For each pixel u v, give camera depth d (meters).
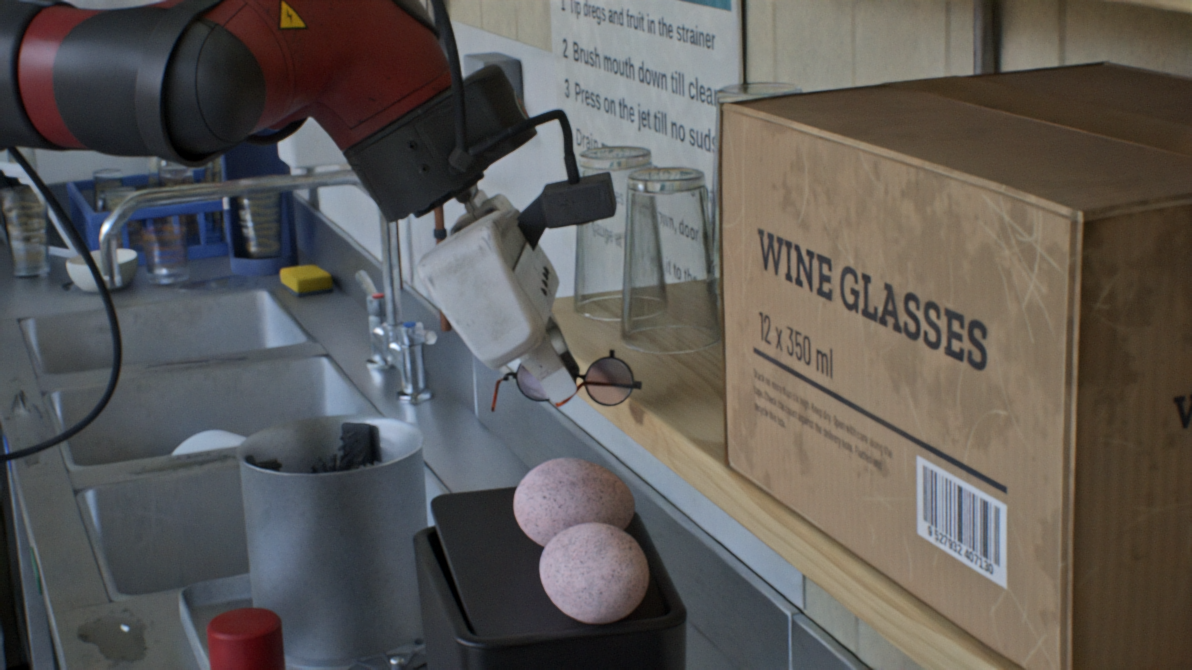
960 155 0.892
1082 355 0.788
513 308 1.116
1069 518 0.805
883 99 1.057
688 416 1.224
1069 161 0.866
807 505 1.035
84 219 3.659
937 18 1.381
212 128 1.071
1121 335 0.792
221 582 2.035
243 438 2.791
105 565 2.177
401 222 2.947
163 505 2.459
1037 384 0.811
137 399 2.886
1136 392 0.801
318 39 1.112
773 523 1.068
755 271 1.056
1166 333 0.799
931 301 0.882
